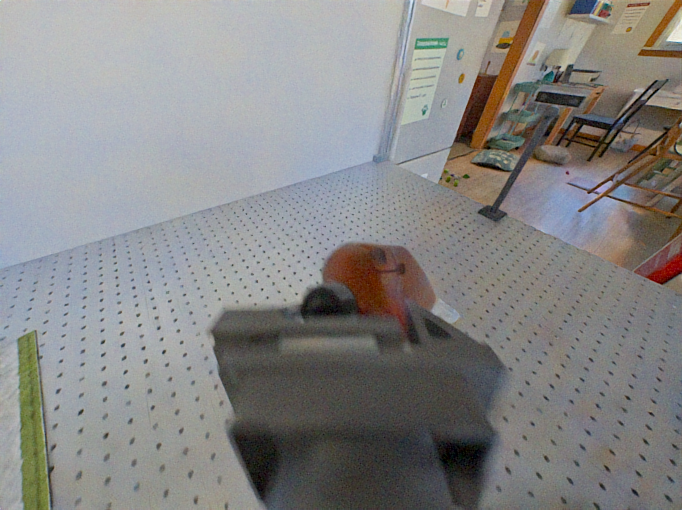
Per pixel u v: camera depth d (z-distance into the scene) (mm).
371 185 821
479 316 439
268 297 456
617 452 297
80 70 406
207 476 268
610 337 416
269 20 524
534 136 553
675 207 2007
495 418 319
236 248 558
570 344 404
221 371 89
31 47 365
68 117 426
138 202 564
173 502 252
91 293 446
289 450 75
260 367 87
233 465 275
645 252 1725
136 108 473
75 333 387
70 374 341
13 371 338
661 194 2025
